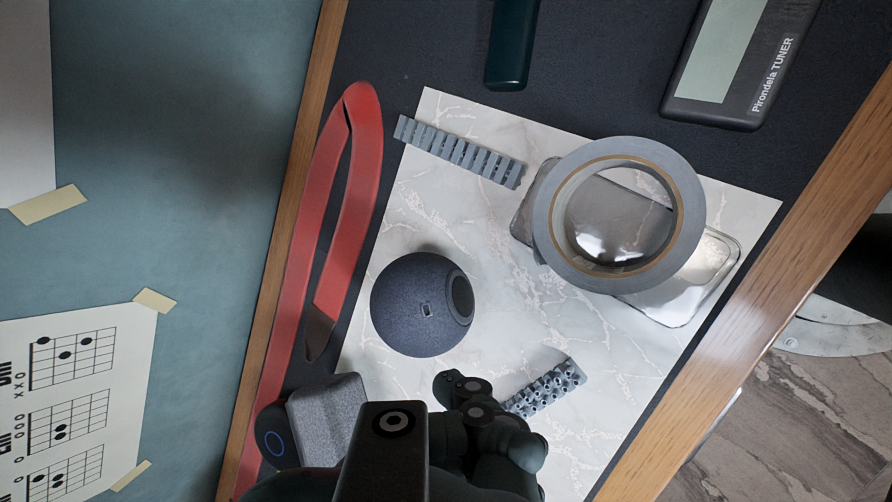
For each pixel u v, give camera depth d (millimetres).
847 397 835
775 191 250
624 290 249
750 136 253
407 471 57
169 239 412
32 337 348
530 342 344
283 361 529
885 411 808
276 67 424
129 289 401
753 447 931
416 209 388
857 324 713
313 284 481
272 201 502
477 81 342
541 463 132
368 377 450
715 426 358
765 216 252
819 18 230
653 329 293
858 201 234
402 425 66
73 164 317
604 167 276
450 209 368
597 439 325
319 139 445
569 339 326
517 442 134
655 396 300
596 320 313
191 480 621
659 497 1051
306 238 476
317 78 442
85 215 340
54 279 343
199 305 482
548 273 329
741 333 271
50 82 284
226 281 499
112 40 303
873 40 220
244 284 527
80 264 354
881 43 219
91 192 336
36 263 327
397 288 297
